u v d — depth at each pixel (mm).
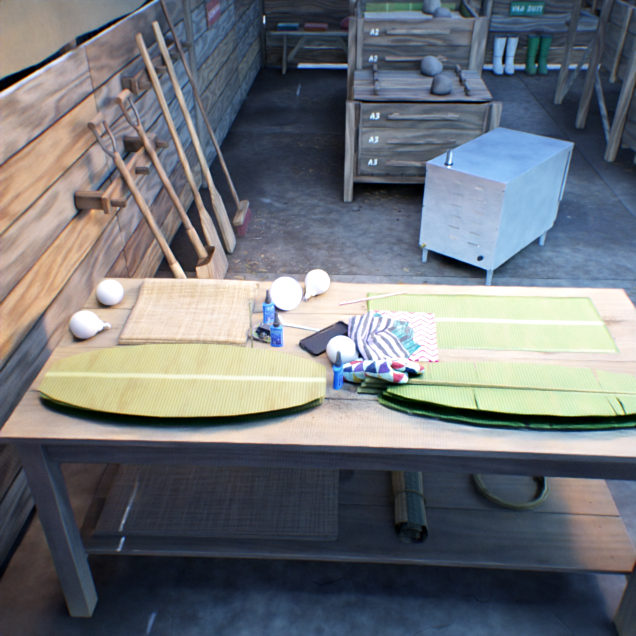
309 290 2084
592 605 2024
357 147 4344
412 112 4207
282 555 1904
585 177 4914
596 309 2056
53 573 2108
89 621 1974
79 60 2566
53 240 2390
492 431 1599
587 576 2105
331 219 4313
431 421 1627
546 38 7348
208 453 1634
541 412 1580
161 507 2015
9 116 2051
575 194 4651
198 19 4511
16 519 2157
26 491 2216
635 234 4124
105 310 2047
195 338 1900
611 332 1954
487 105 4151
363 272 3725
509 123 6011
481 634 1942
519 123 6009
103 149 2528
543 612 2002
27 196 2170
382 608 2006
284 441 1567
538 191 3609
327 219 4313
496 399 1630
